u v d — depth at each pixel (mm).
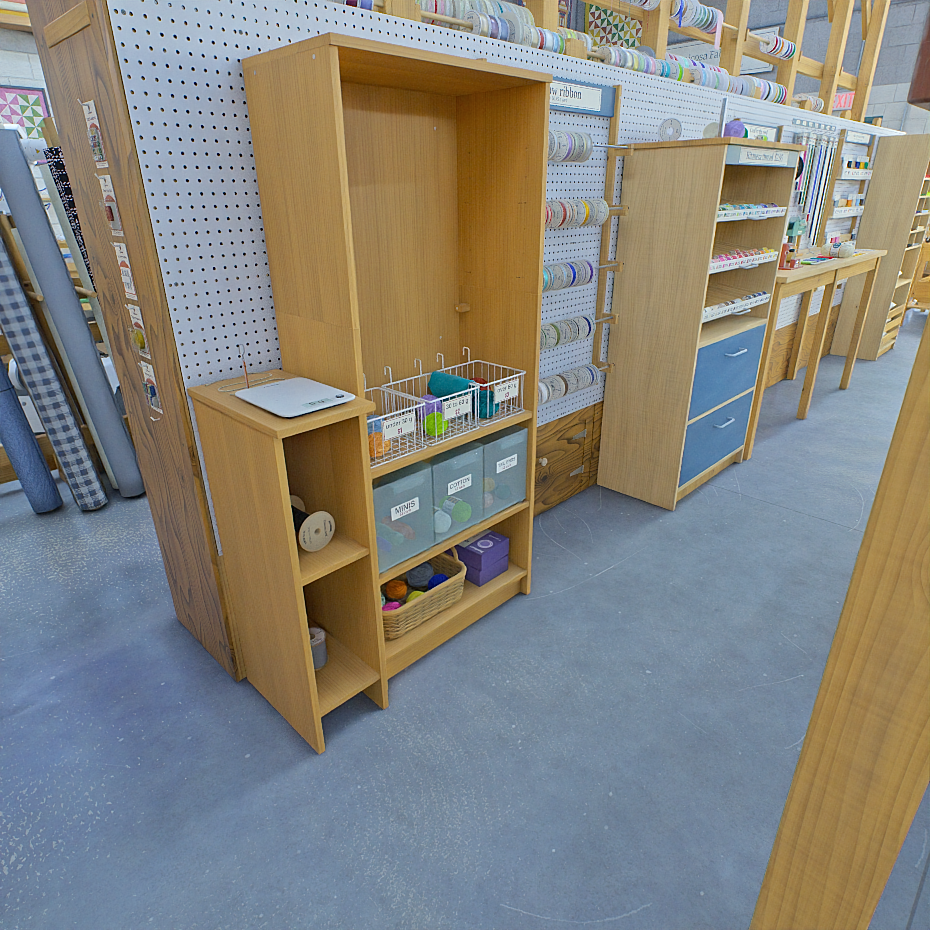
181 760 1499
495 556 1987
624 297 2499
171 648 1870
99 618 2006
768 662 1788
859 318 4021
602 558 2302
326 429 1415
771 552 2328
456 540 1745
